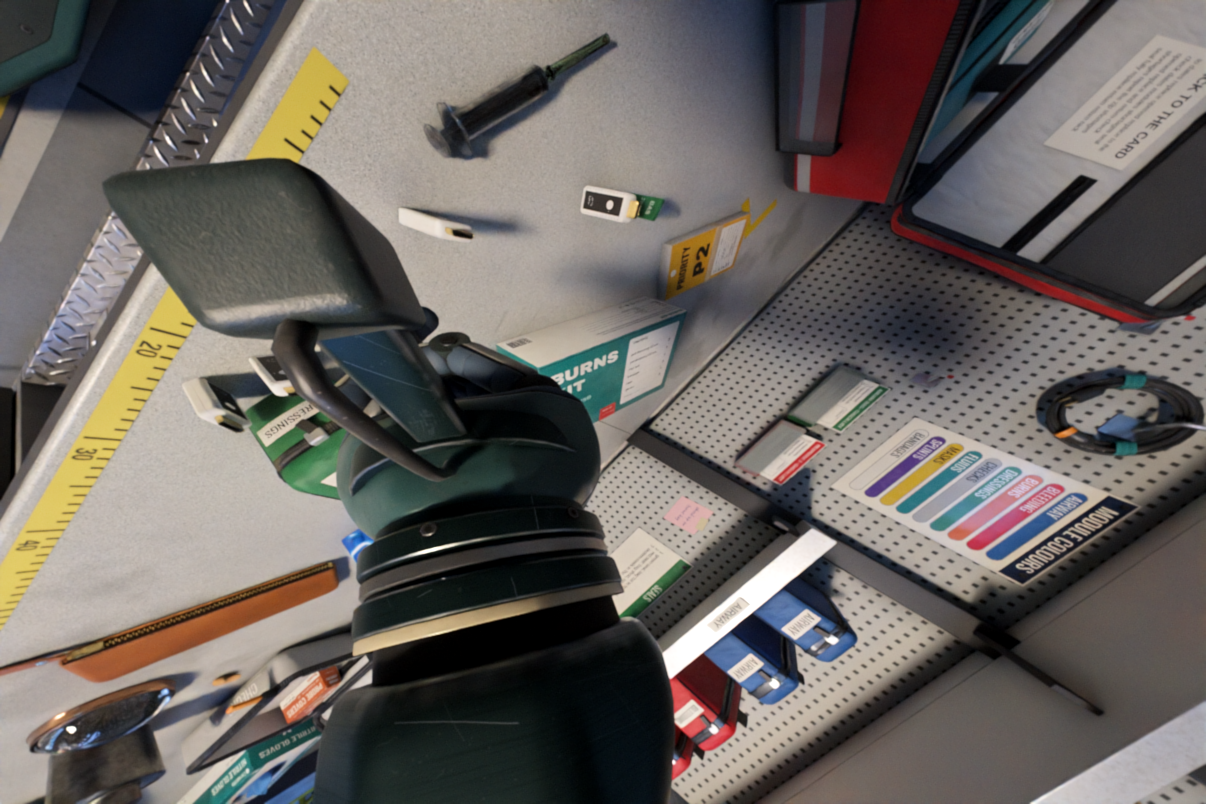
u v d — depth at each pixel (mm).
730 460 742
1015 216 422
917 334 646
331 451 212
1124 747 321
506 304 337
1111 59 390
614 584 79
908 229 430
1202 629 354
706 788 650
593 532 85
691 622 588
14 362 699
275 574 400
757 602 480
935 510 587
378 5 170
